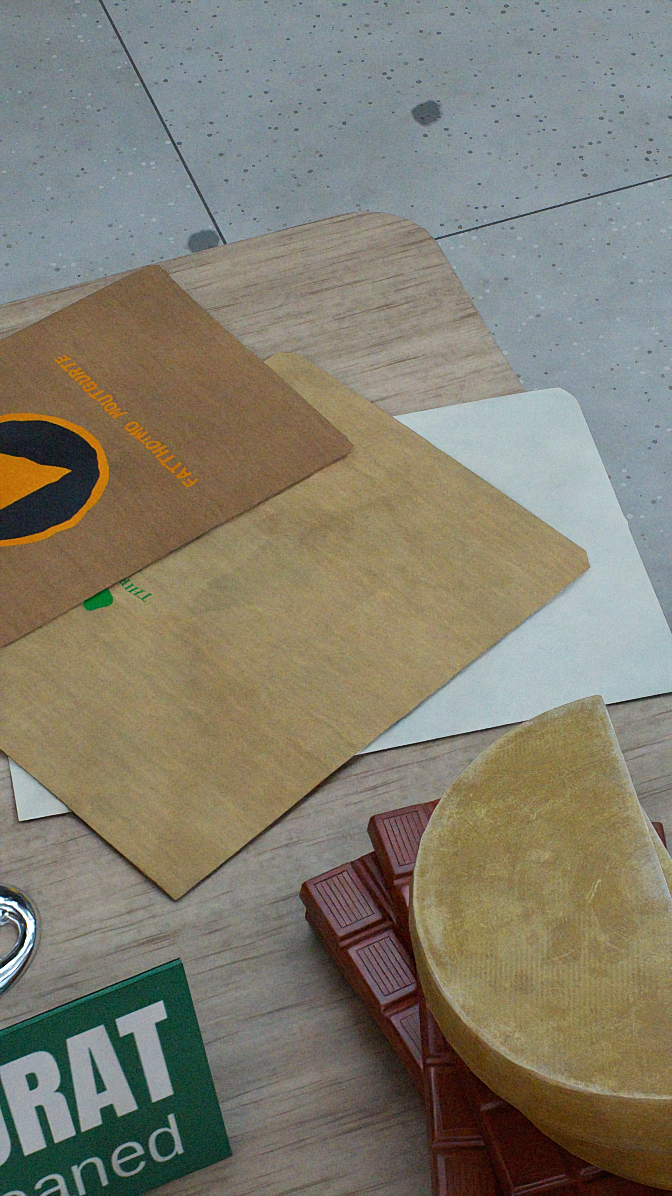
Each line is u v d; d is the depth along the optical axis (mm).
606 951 721
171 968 751
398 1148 788
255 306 1020
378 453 964
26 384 994
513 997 716
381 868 818
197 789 871
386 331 1009
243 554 936
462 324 1010
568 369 2048
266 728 886
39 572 931
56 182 2204
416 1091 800
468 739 884
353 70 2287
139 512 947
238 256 1038
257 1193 780
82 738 886
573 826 750
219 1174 784
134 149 2228
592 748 767
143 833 861
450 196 2179
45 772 877
